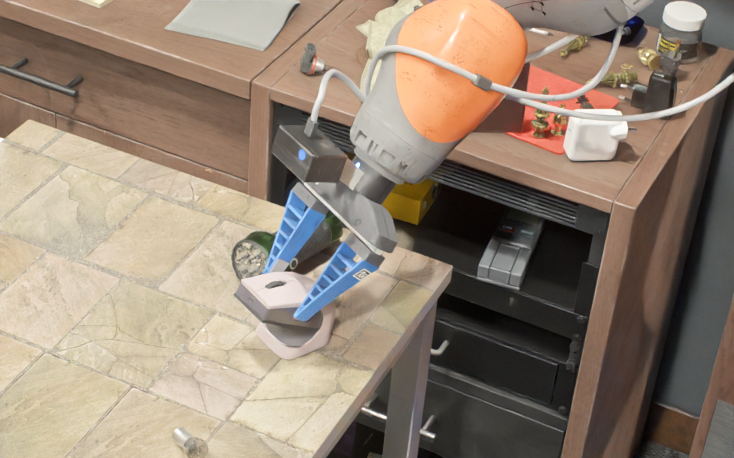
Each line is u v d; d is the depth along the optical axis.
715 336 2.624
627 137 2.105
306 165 1.584
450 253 2.199
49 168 1.979
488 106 1.629
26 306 1.765
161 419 1.638
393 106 1.625
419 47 1.609
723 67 2.271
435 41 1.598
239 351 1.730
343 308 1.802
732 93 2.374
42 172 1.971
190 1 2.307
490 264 2.143
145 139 2.334
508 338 2.206
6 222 1.884
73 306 1.771
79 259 1.838
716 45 2.344
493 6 1.610
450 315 2.237
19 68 2.345
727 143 2.423
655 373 2.663
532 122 2.075
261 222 1.920
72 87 2.310
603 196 1.992
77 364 1.695
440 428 2.337
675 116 2.156
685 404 2.729
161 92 2.270
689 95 2.203
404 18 1.707
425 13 1.625
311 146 1.596
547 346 2.198
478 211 2.283
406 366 1.937
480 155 2.046
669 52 2.213
